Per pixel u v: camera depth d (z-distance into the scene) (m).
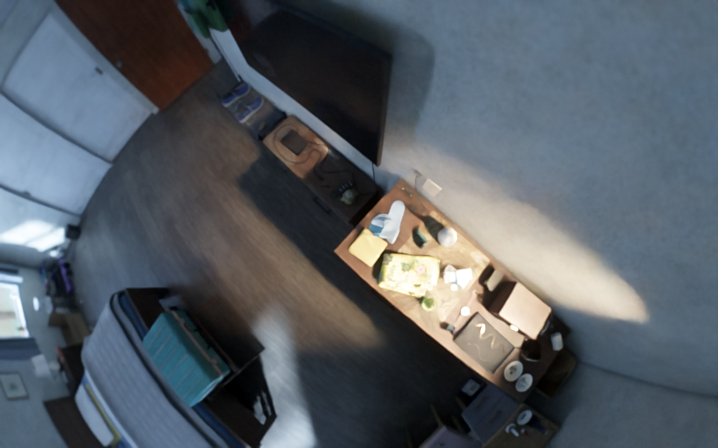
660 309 0.382
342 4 0.515
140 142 2.188
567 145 0.397
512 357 0.970
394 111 0.781
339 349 1.734
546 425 0.916
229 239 1.935
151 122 2.262
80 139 1.516
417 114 0.705
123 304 1.204
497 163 0.610
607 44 0.206
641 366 0.595
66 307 1.383
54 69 0.801
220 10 0.749
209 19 0.834
